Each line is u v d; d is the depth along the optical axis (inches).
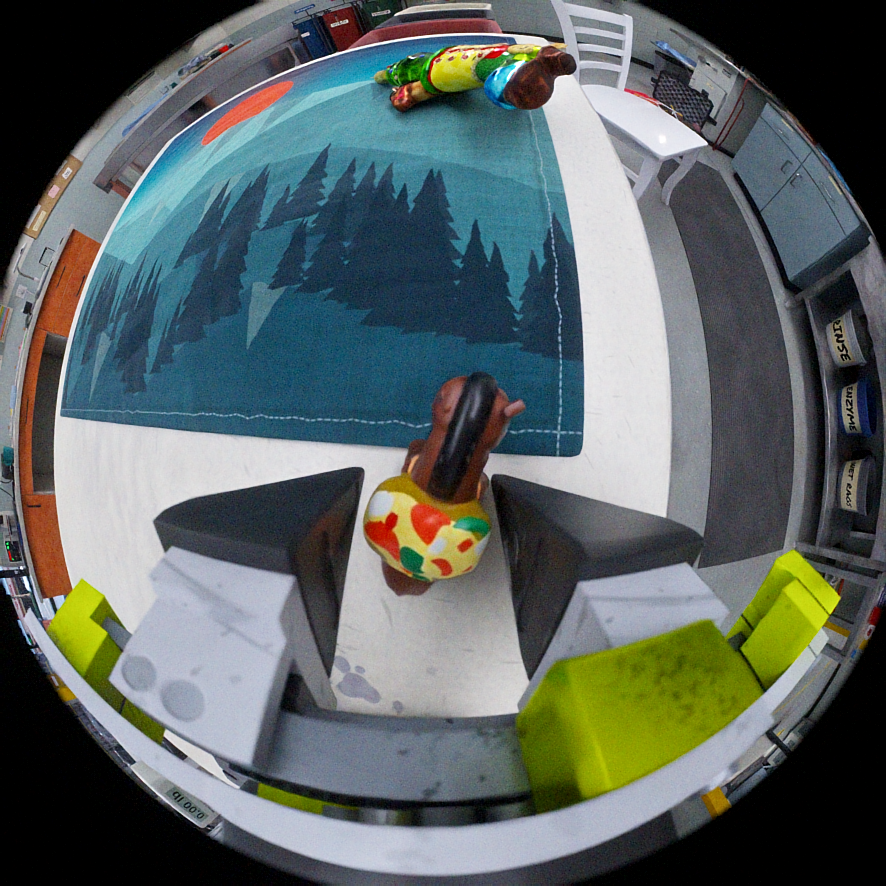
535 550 2.30
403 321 4.52
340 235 4.78
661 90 29.71
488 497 4.29
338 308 4.66
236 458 4.76
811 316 26.21
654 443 4.08
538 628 2.01
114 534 5.24
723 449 34.76
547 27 36.66
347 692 4.29
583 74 42.22
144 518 5.04
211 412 4.83
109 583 5.28
